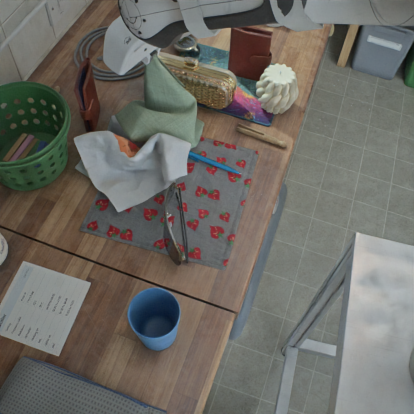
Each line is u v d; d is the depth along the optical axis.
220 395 1.537
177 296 0.764
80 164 0.889
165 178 0.835
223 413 1.506
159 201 0.857
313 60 1.085
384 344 0.797
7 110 0.872
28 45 0.985
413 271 0.874
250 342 1.637
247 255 0.809
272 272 1.784
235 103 0.994
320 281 1.772
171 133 0.867
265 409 1.518
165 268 0.790
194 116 0.874
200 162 0.908
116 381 0.688
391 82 2.380
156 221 0.835
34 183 0.836
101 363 0.701
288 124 0.973
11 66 0.952
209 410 1.509
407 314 0.828
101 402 0.656
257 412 1.512
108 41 0.663
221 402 1.525
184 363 0.707
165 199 0.784
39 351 0.705
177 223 0.835
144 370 0.699
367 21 0.391
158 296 0.685
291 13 0.393
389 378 0.766
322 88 2.326
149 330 0.729
